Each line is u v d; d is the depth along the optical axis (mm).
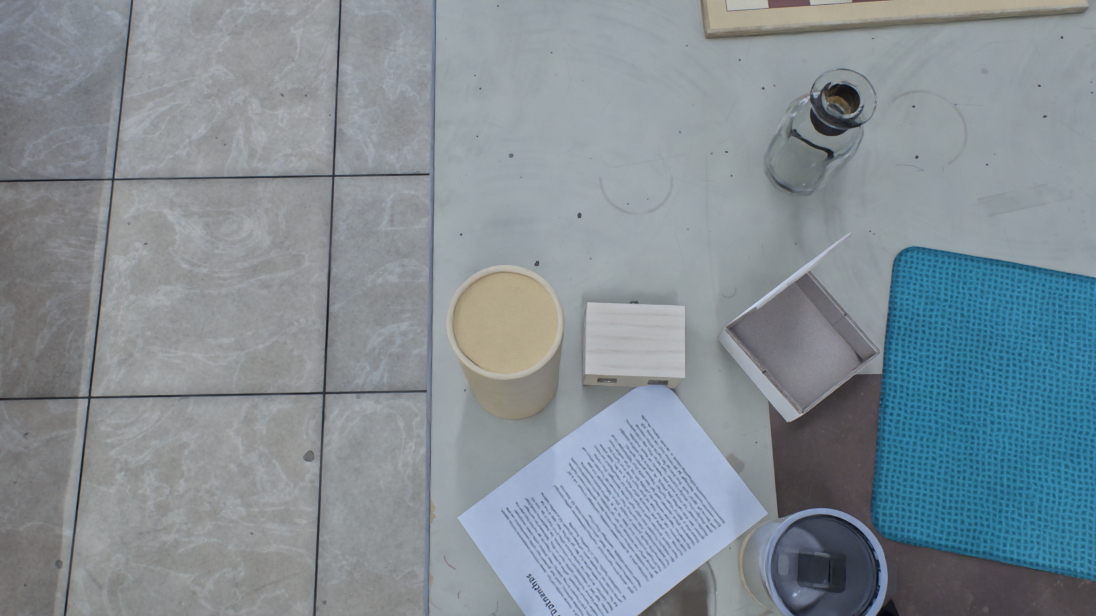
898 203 788
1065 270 771
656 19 835
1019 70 819
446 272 774
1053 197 788
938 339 754
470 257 777
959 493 721
